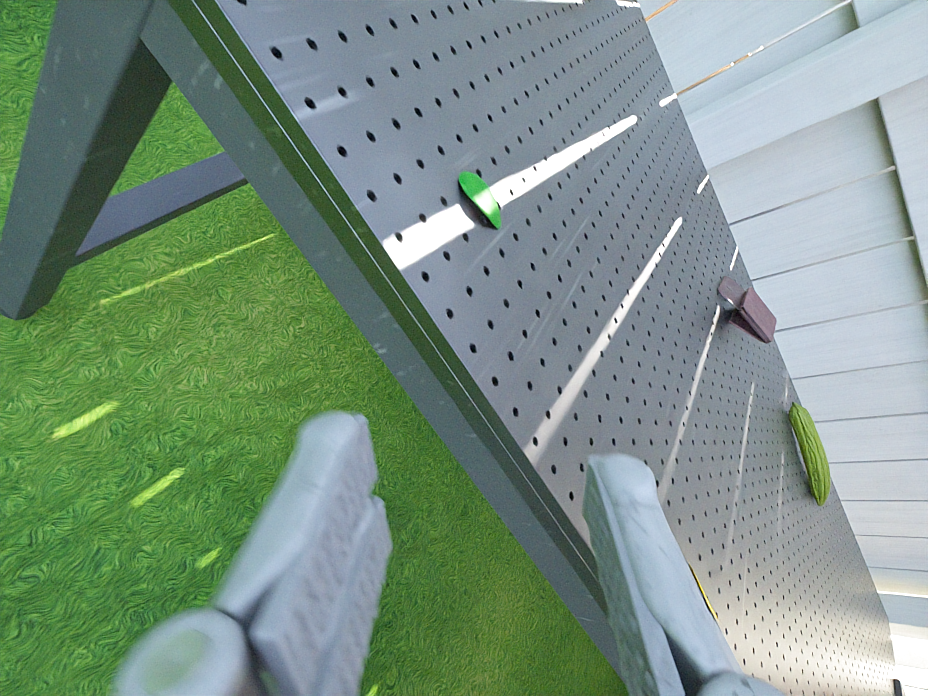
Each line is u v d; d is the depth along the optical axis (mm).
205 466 828
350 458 96
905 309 983
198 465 820
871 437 1179
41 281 570
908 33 667
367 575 104
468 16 361
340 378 1061
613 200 492
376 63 274
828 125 865
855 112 838
